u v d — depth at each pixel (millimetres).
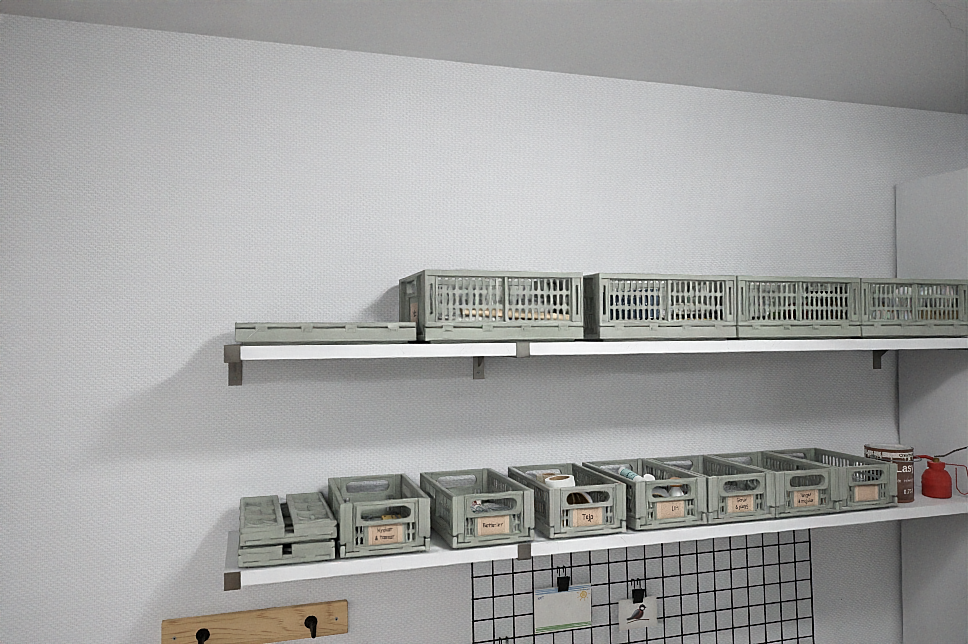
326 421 1663
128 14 1496
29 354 1493
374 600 1688
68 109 1522
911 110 2171
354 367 1683
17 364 1487
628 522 1588
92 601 1519
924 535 2045
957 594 1950
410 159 1730
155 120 1570
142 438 1552
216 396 1596
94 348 1528
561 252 1838
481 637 1760
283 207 1644
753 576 1985
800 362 2042
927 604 2036
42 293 1502
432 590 1727
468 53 1715
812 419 2050
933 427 2017
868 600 2095
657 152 1922
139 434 1550
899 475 1814
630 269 1893
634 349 1557
